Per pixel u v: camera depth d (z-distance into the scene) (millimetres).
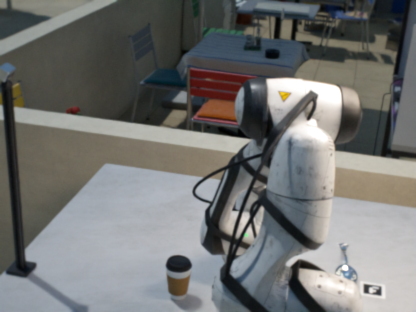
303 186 1035
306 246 1056
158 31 6092
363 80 6713
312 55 7511
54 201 2717
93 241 1916
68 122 2629
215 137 2571
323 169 1039
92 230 1972
